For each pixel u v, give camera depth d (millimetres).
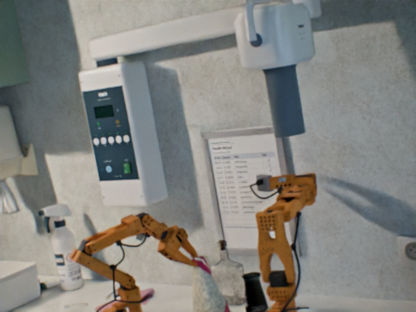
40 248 2334
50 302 2047
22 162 2216
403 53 1492
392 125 1538
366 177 1599
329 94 1611
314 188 1577
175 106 1881
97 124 1929
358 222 1634
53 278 2223
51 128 2184
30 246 2363
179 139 1895
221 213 1854
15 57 2158
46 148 2217
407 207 1556
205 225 1903
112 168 1929
